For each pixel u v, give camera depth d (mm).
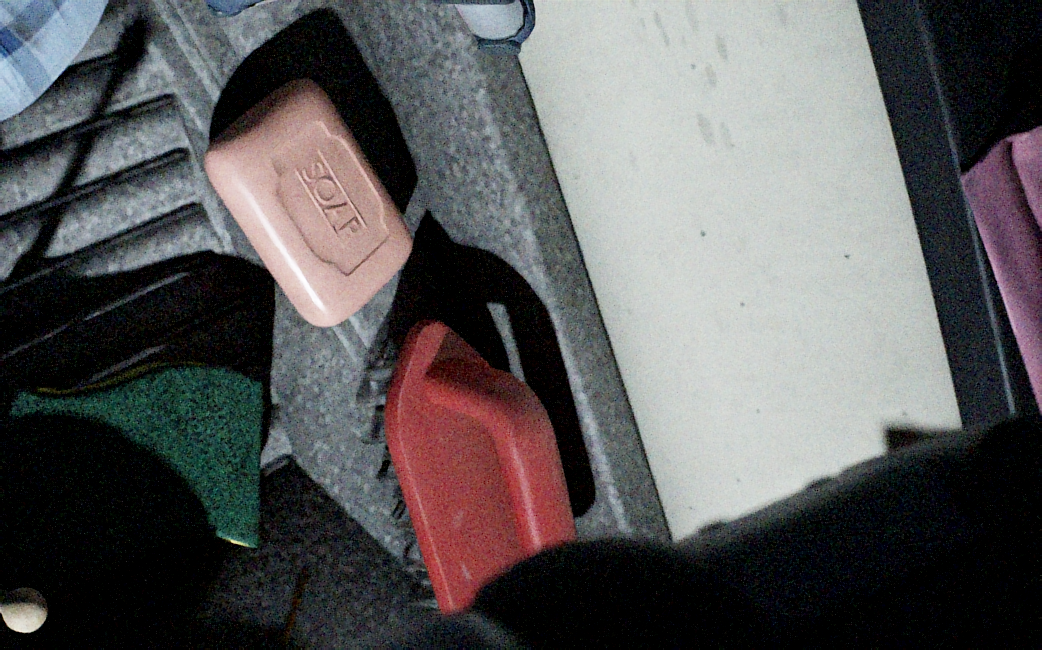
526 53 507
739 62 439
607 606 65
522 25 258
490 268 531
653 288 513
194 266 464
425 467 492
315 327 501
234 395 441
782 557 73
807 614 70
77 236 428
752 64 436
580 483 548
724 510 537
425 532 494
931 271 407
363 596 510
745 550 73
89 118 435
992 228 392
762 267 470
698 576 68
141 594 438
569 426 538
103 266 435
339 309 481
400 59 516
